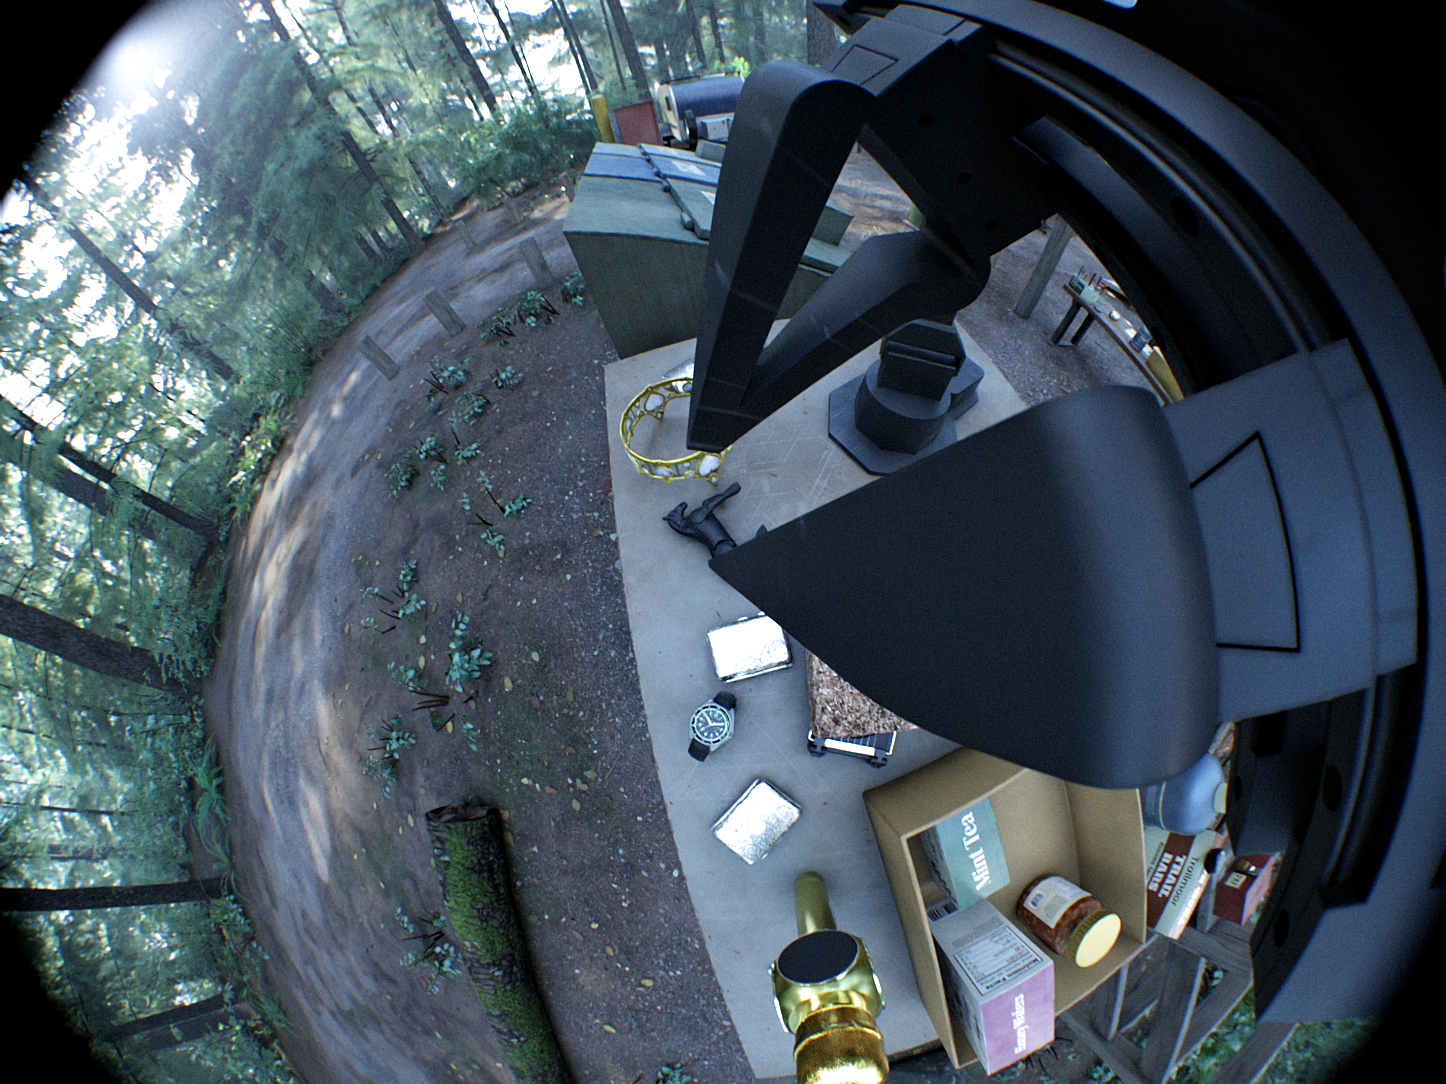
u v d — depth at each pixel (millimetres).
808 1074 67
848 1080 58
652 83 8919
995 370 506
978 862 225
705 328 57
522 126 4062
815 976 139
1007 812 290
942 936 209
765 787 338
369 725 1334
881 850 295
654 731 386
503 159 4470
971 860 228
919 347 338
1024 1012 89
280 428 3347
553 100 4039
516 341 2311
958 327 552
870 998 118
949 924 221
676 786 362
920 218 2267
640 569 456
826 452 481
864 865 304
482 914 838
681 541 462
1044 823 272
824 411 506
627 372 590
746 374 64
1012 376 1637
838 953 156
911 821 228
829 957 154
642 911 1011
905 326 319
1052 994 89
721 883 316
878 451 461
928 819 219
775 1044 210
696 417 74
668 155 1013
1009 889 250
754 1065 194
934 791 261
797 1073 72
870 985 125
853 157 3693
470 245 3997
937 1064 437
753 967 268
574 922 1000
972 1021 113
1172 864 129
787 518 454
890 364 371
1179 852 131
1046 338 1740
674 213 573
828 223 648
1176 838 147
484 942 775
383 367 2491
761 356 69
